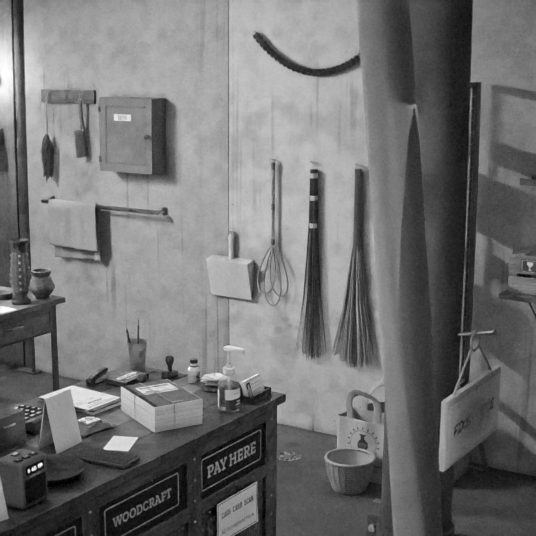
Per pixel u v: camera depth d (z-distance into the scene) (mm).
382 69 1012
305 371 5315
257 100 5196
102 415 2977
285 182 5192
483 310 4765
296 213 5189
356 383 5174
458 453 1260
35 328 4533
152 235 5674
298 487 4658
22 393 5891
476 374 4835
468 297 4746
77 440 2758
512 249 4646
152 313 5765
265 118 5189
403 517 1082
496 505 4462
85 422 2845
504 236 4655
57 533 2436
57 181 5966
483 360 4805
